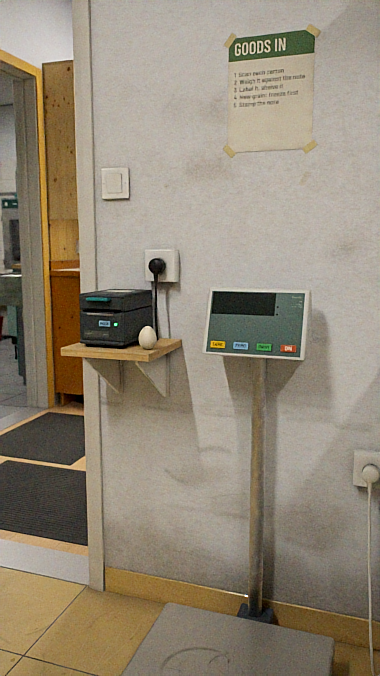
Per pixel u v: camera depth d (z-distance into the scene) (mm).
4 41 3156
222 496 1594
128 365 1631
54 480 2585
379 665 1450
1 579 1825
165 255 1506
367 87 1321
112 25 1501
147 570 1711
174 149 1494
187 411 1592
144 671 1273
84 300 1420
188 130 1475
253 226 1456
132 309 1440
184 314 1552
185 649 1342
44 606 1688
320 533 1516
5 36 3162
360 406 1433
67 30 3741
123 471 1688
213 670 1276
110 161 1558
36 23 3422
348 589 1513
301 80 1365
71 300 3666
